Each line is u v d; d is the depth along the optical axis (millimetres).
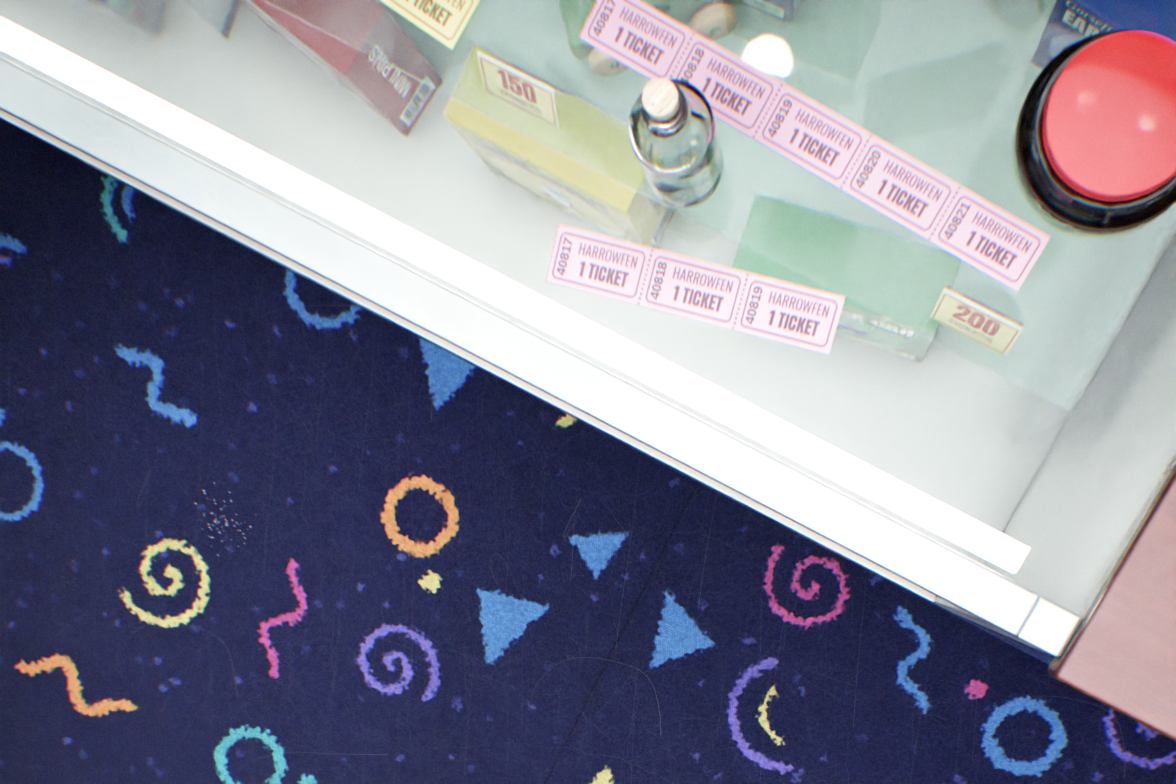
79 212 1592
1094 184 565
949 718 1552
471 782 1655
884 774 1576
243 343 1592
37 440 1654
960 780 1564
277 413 1602
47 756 1735
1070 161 564
